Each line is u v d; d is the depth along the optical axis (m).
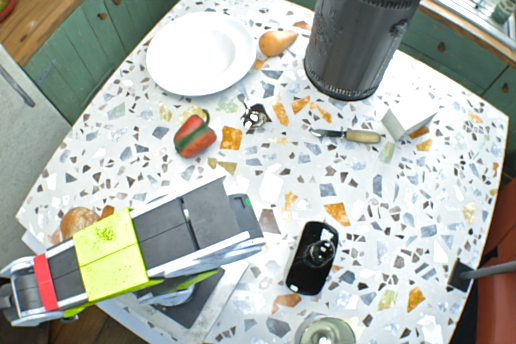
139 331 0.624
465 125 0.791
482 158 0.758
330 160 0.754
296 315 0.638
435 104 0.737
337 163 0.752
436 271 0.662
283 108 0.800
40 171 0.934
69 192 0.726
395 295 0.647
